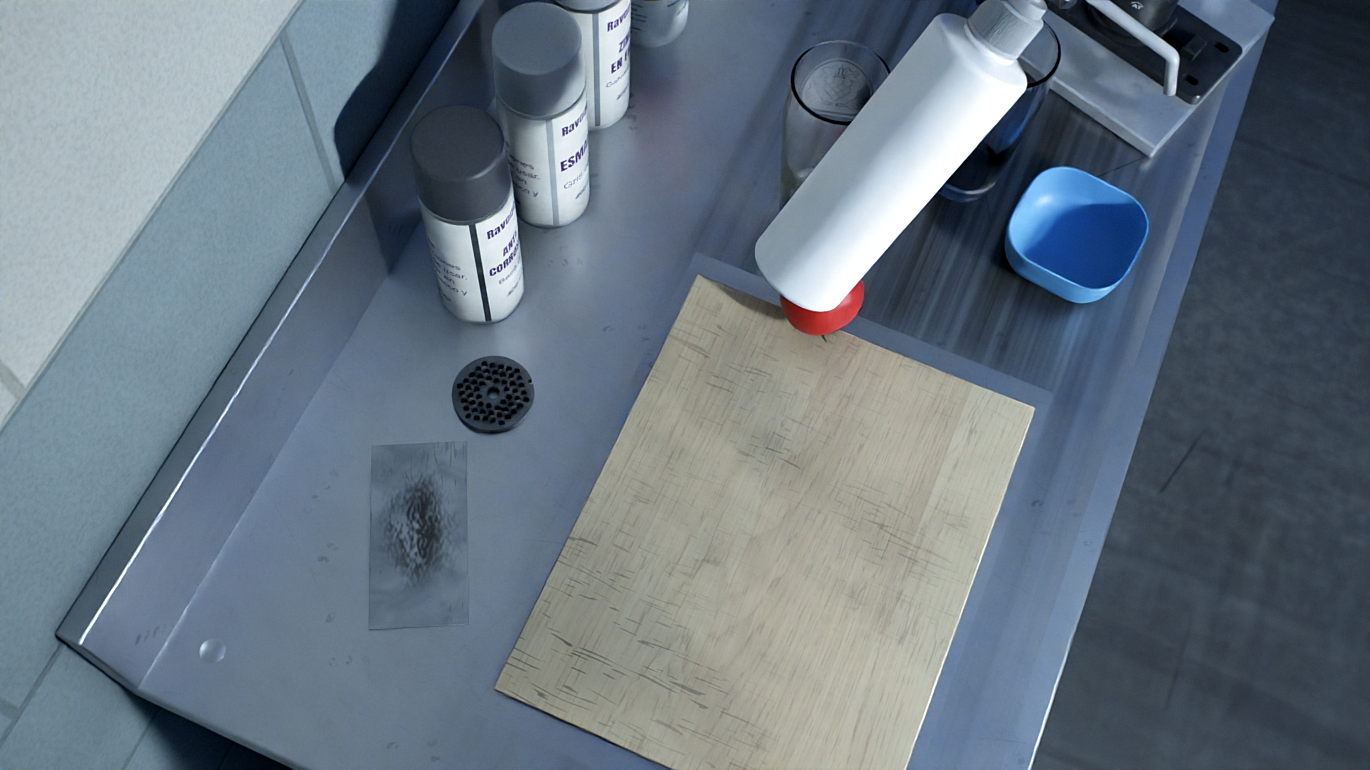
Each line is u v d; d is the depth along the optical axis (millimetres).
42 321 742
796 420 1084
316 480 1057
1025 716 1000
